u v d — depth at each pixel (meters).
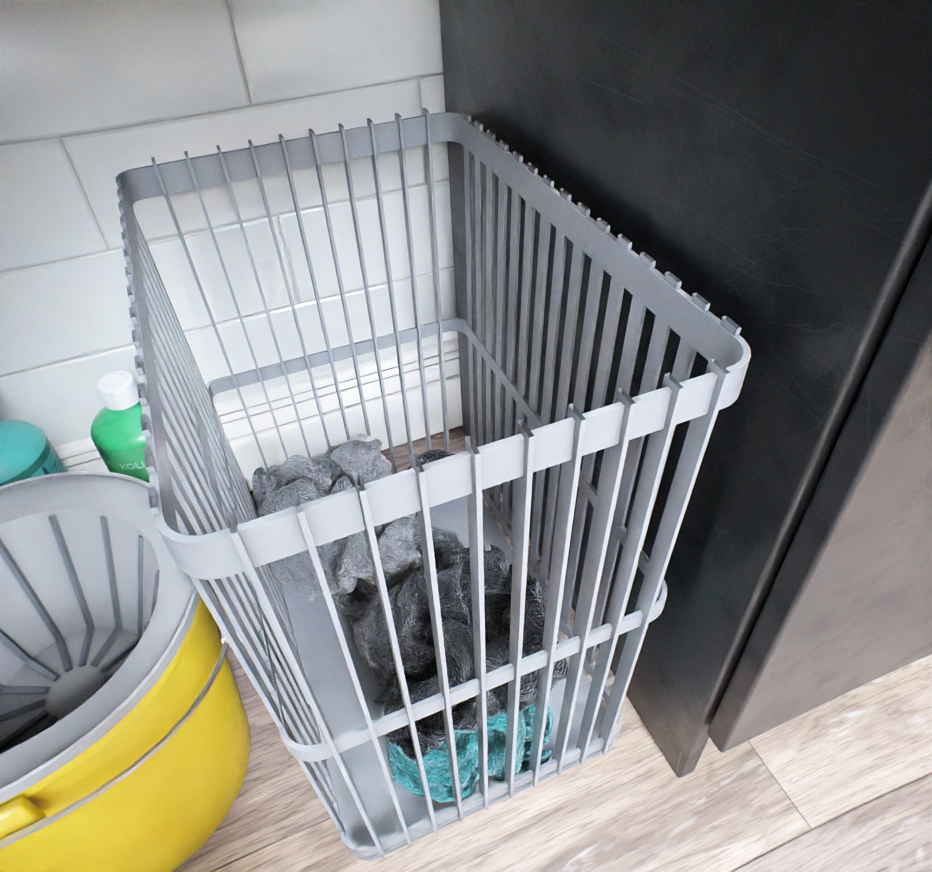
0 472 0.589
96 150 0.568
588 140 0.426
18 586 0.520
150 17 0.529
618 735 0.611
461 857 0.547
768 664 0.421
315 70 0.593
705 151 0.333
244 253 0.668
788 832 0.552
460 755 0.552
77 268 0.619
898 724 0.610
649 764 0.592
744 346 0.323
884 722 0.611
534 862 0.542
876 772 0.582
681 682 0.522
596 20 0.383
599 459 0.541
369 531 0.277
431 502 0.286
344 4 0.571
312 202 0.663
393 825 0.562
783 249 0.305
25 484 0.523
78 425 0.714
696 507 0.431
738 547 0.402
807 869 0.535
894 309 0.273
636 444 0.442
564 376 0.513
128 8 0.521
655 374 0.400
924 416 0.296
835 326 0.291
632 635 0.467
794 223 0.295
